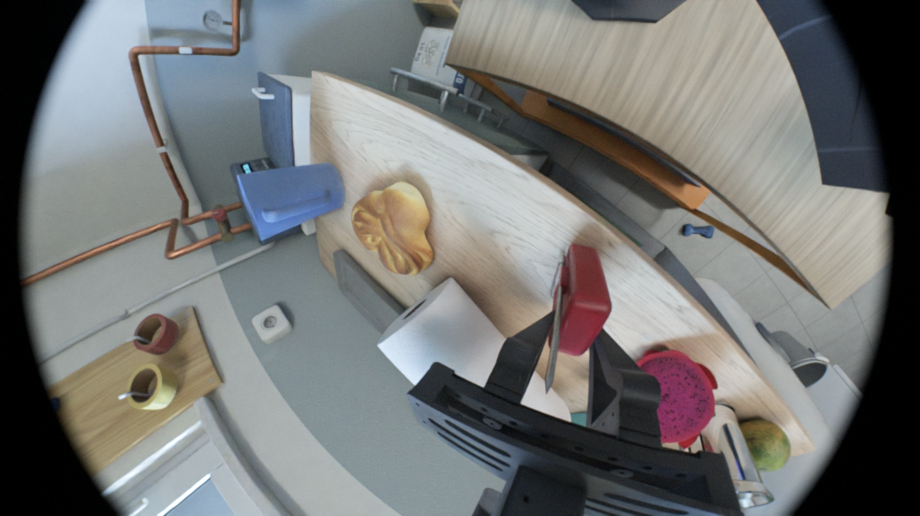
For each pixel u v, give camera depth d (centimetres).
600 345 10.0
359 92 22.7
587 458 5.5
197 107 35.4
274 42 42.9
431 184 22.7
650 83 16.2
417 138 21.1
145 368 14.4
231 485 15.4
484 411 7.5
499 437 5.2
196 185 47.3
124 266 23.3
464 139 18.3
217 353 29.3
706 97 12.9
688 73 13.0
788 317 34.6
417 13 74.6
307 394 34.5
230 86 40.7
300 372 37.2
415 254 25.0
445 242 25.2
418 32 84.2
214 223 50.5
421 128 20.2
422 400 7.4
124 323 17.6
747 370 8.9
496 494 8.4
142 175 28.6
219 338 31.7
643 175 57.9
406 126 21.1
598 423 6.9
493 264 22.5
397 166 24.4
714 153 14.6
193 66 27.7
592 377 9.7
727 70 10.0
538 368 25.6
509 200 18.5
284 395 31.8
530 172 16.8
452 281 23.1
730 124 12.2
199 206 50.7
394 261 26.0
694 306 11.8
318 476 23.1
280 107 34.4
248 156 61.0
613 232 14.6
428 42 72.7
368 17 60.9
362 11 57.1
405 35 80.5
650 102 17.2
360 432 33.4
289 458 23.2
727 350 10.2
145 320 19.0
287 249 59.7
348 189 33.2
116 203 23.2
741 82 9.5
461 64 27.9
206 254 42.5
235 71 39.1
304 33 48.3
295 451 24.7
